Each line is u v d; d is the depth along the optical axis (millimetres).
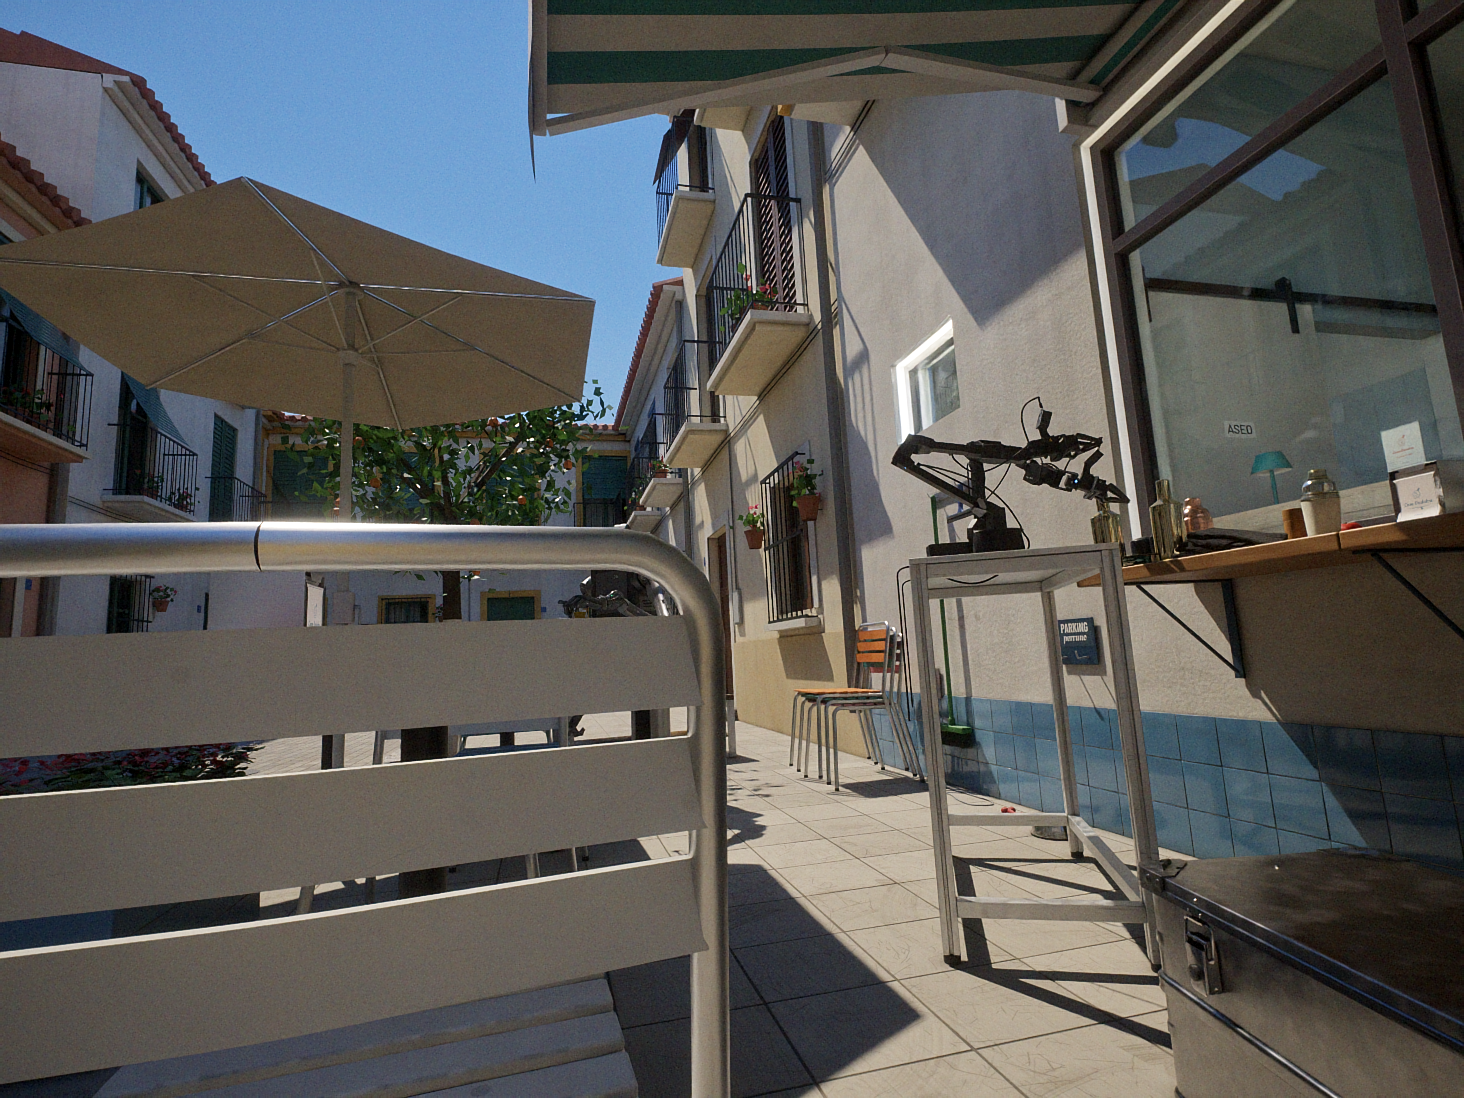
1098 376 2783
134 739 305
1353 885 1082
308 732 322
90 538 299
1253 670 2189
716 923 395
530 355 3516
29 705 299
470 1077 557
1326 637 1983
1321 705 1998
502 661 356
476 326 3340
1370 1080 814
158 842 311
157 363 3313
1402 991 767
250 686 318
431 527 343
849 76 2394
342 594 2984
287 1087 545
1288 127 2149
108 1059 305
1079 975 1605
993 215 3415
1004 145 3328
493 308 3130
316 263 2708
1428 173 1811
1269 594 2137
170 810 314
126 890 306
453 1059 572
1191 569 1890
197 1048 313
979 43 2403
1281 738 2104
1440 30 1815
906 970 1674
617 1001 1595
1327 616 1980
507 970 357
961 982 1601
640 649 382
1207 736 2339
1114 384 2775
